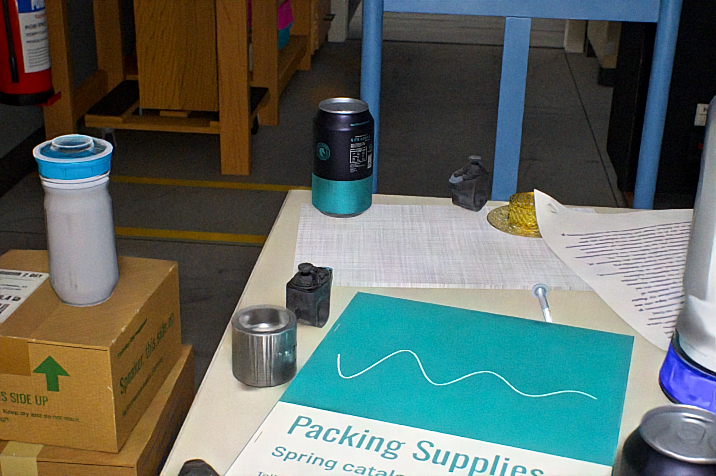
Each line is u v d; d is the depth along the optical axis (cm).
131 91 354.5
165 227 287.0
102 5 362.8
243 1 305.0
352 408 68.2
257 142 356.4
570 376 72.6
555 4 121.2
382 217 99.5
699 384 67.3
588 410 68.6
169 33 326.7
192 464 57.5
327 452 63.7
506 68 124.4
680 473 47.7
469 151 352.8
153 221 290.7
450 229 97.2
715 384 66.5
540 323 79.6
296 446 64.2
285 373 72.0
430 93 418.2
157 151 345.4
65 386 135.8
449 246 93.6
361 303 82.0
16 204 299.9
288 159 341.1
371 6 122.1
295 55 408.8
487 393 70.3
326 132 95.4
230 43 310.2
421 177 328.4
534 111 398.2
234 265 265.5
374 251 92.2
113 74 372.2
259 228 287.9
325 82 429.9
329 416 67.3
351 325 78.6
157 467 147.1
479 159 100.2
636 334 80.1
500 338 77.3
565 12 121.4
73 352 133.5
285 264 90.2
